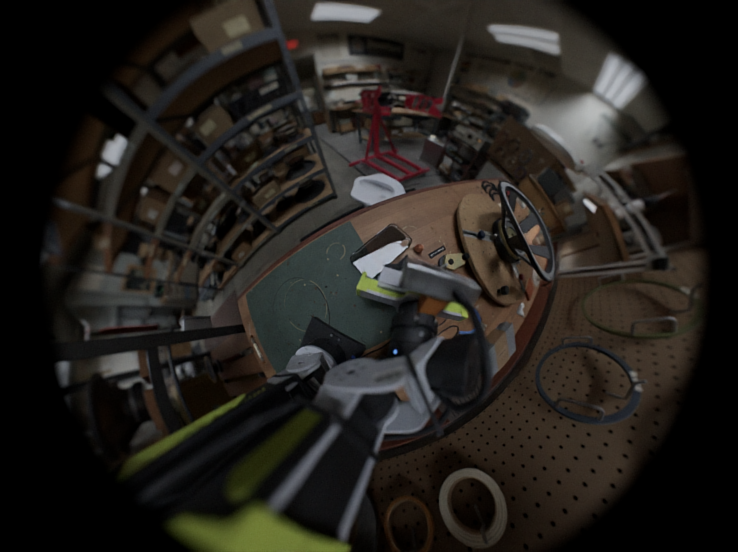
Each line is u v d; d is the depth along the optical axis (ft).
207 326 0.450
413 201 1.131
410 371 0.217
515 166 1.778
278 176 3.071
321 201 4.356
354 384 0.224
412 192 1.159
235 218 2.680
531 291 0.872
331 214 4.468
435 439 0.382
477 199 0.998
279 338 0.857
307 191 4.028
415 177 4.951
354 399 0.181
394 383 0.195
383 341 0.873
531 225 0.603
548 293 0.662
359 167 5.135
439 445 0.291
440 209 1.117
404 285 0.376
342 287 0.957
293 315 0.908
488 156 2.466
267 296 0.937
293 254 1.027
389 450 0.371
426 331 0.440
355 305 0.930
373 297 0.609
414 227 1.066
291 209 4.151
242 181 1.528
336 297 0.940
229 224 2.532
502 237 0.760
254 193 2.310
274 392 0.168
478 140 1.895
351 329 0.893
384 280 0.591
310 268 0.988
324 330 0.841
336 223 1.080
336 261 0.997
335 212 4.483
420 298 0.477
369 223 1.074
